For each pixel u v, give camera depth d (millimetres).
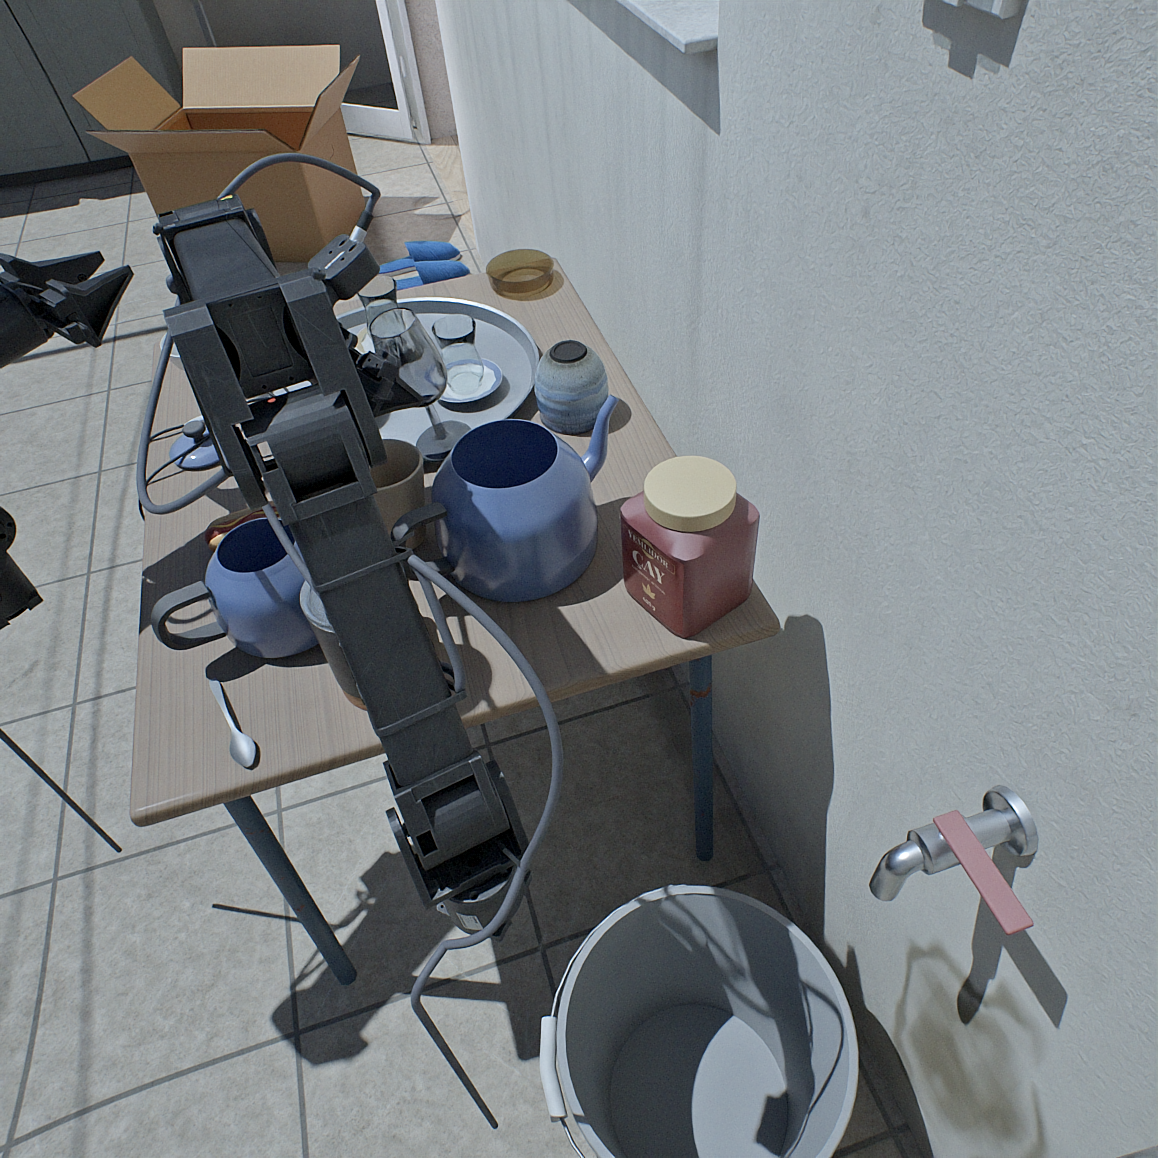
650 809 1310
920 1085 951
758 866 1241
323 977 1180
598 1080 1000
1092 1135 656
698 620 806
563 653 817
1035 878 628
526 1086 1075
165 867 1304
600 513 944
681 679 1467
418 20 2872
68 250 2730
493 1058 1099
